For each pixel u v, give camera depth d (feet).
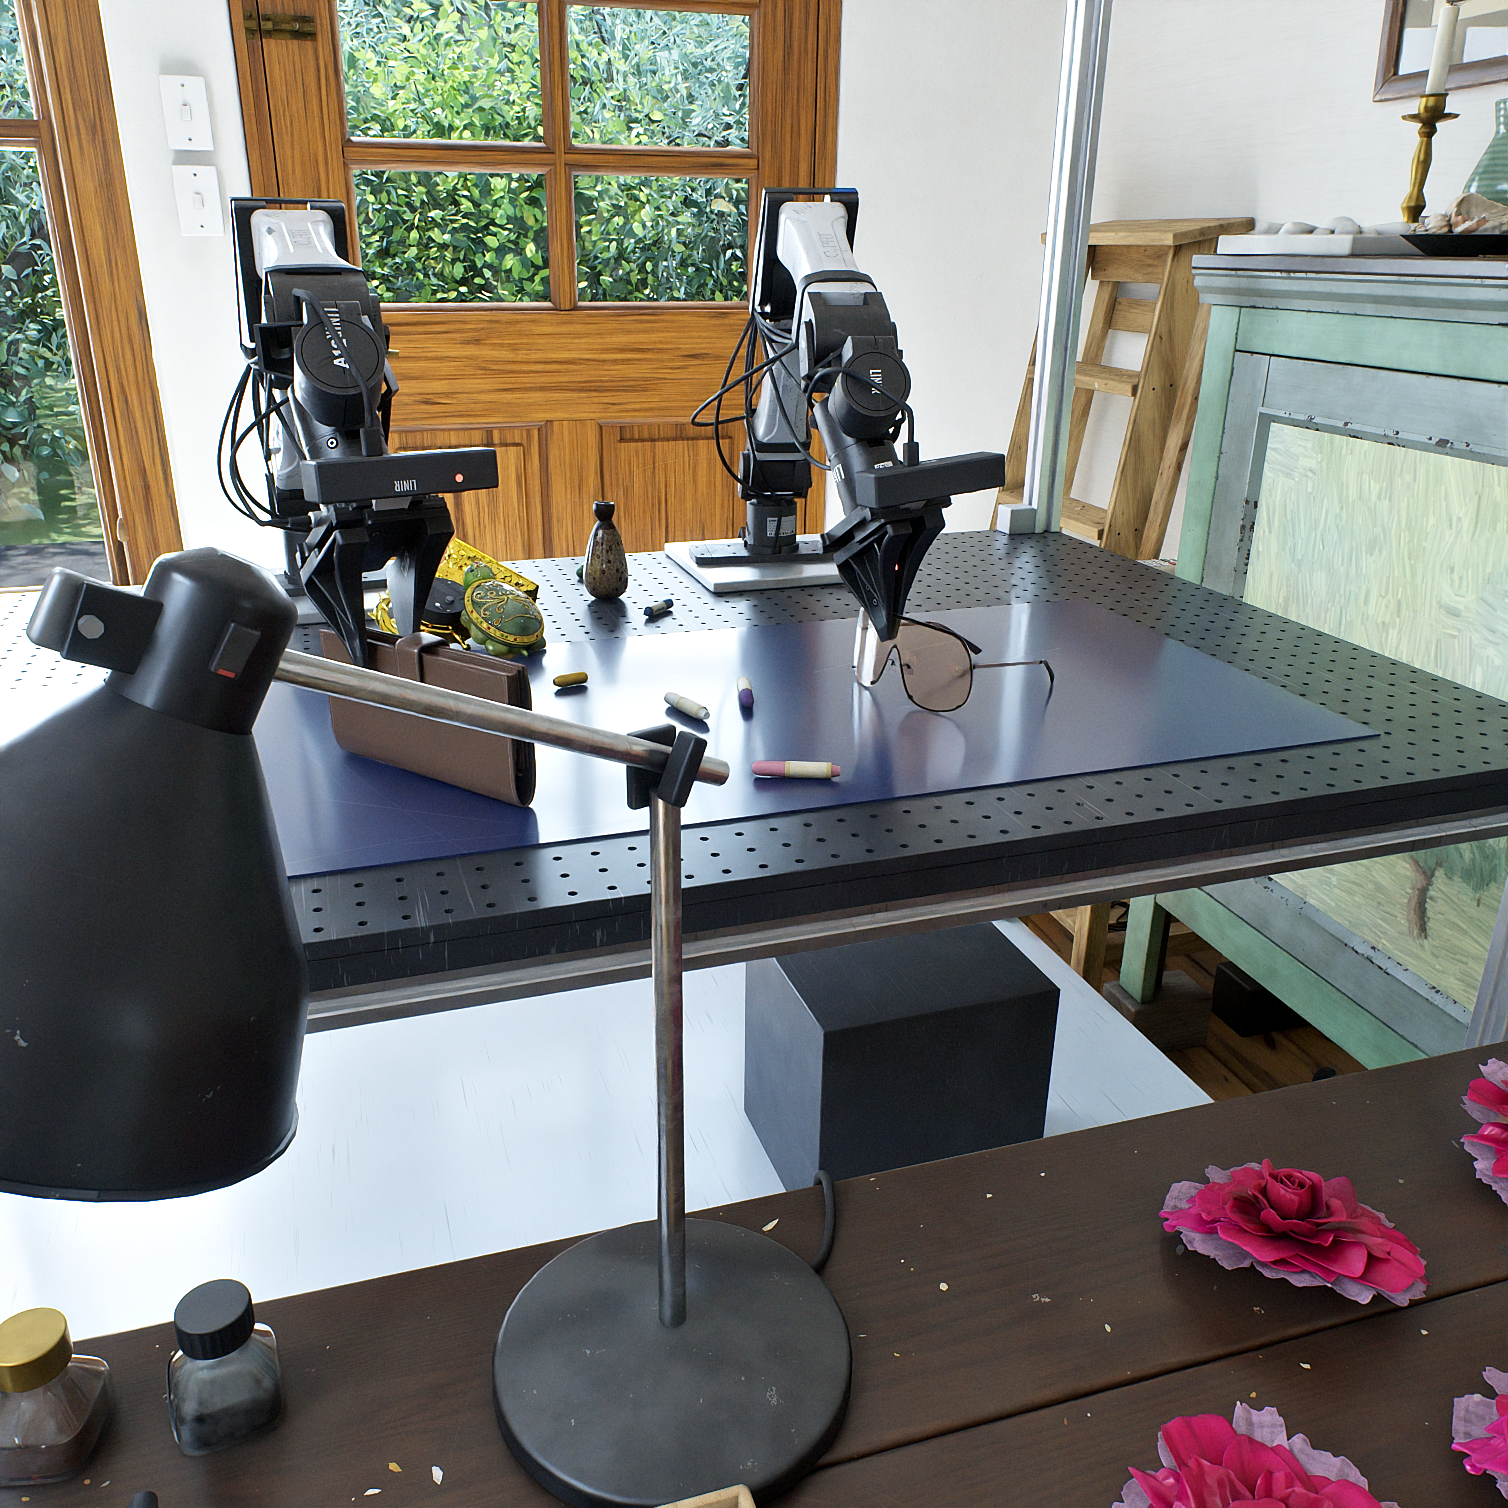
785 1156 4.644
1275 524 5.363
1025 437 8.505
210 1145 1.141
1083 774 3.197
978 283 9.029
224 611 1.168
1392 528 4.765
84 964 1.062
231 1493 1.787
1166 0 7.552
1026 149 8.788
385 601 4.154
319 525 2.900
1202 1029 6.808
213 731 1.190
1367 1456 1.856
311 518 2.911
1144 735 3.439
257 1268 4.320
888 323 3.544
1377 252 4.847
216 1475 1.813
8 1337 1.786
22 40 7.511
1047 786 3.127
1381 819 3.187
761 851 2.781
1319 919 5.321
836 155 8.442
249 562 1.233
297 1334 2.048
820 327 3.518
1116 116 8.130
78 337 7.952
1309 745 3.398
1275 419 5.277
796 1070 4.410
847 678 3.871
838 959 4.519
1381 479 4.792
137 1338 2.038
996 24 8.431
